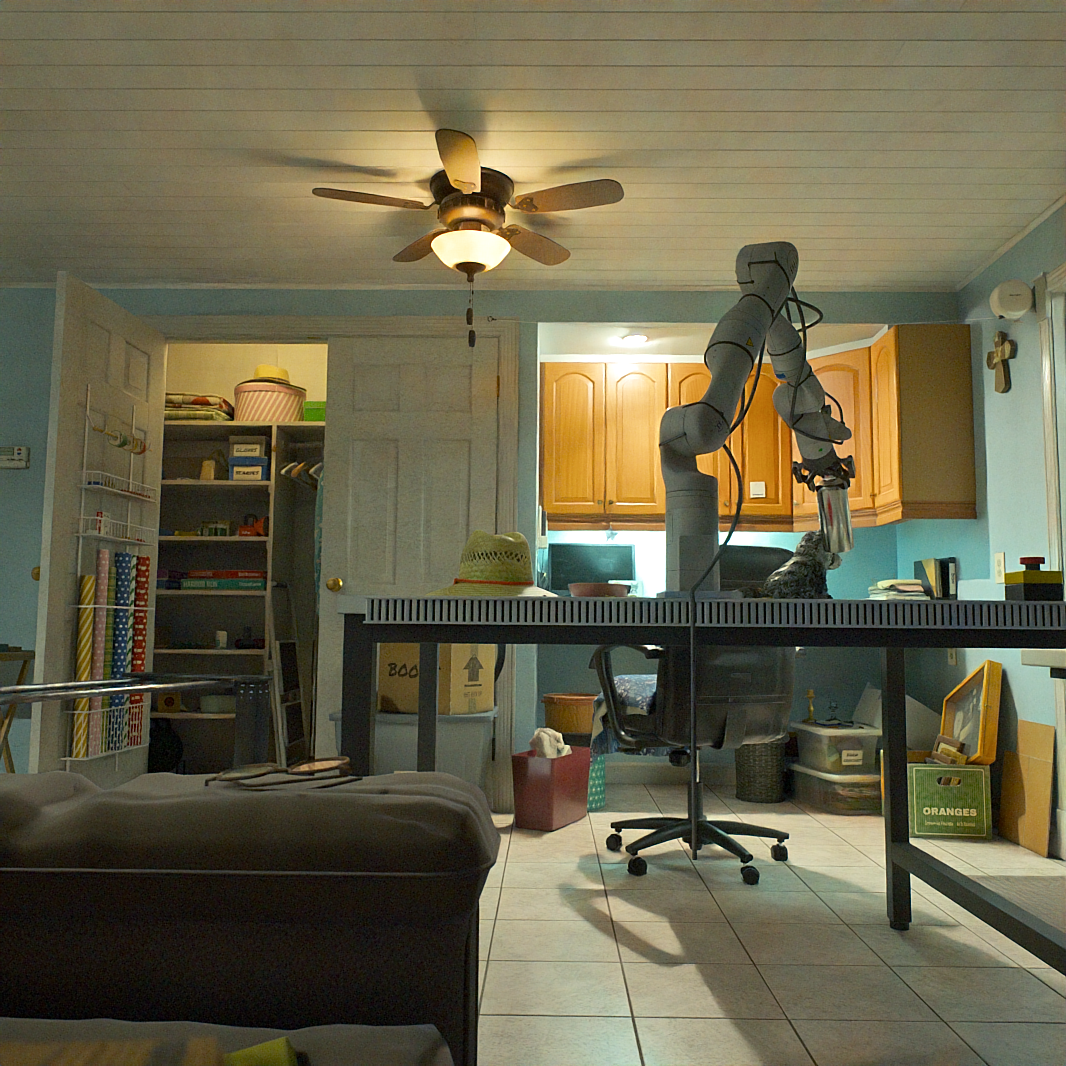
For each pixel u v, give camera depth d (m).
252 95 2.705
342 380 4.158
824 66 2.542
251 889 0.740
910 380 4.009
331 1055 0.640
